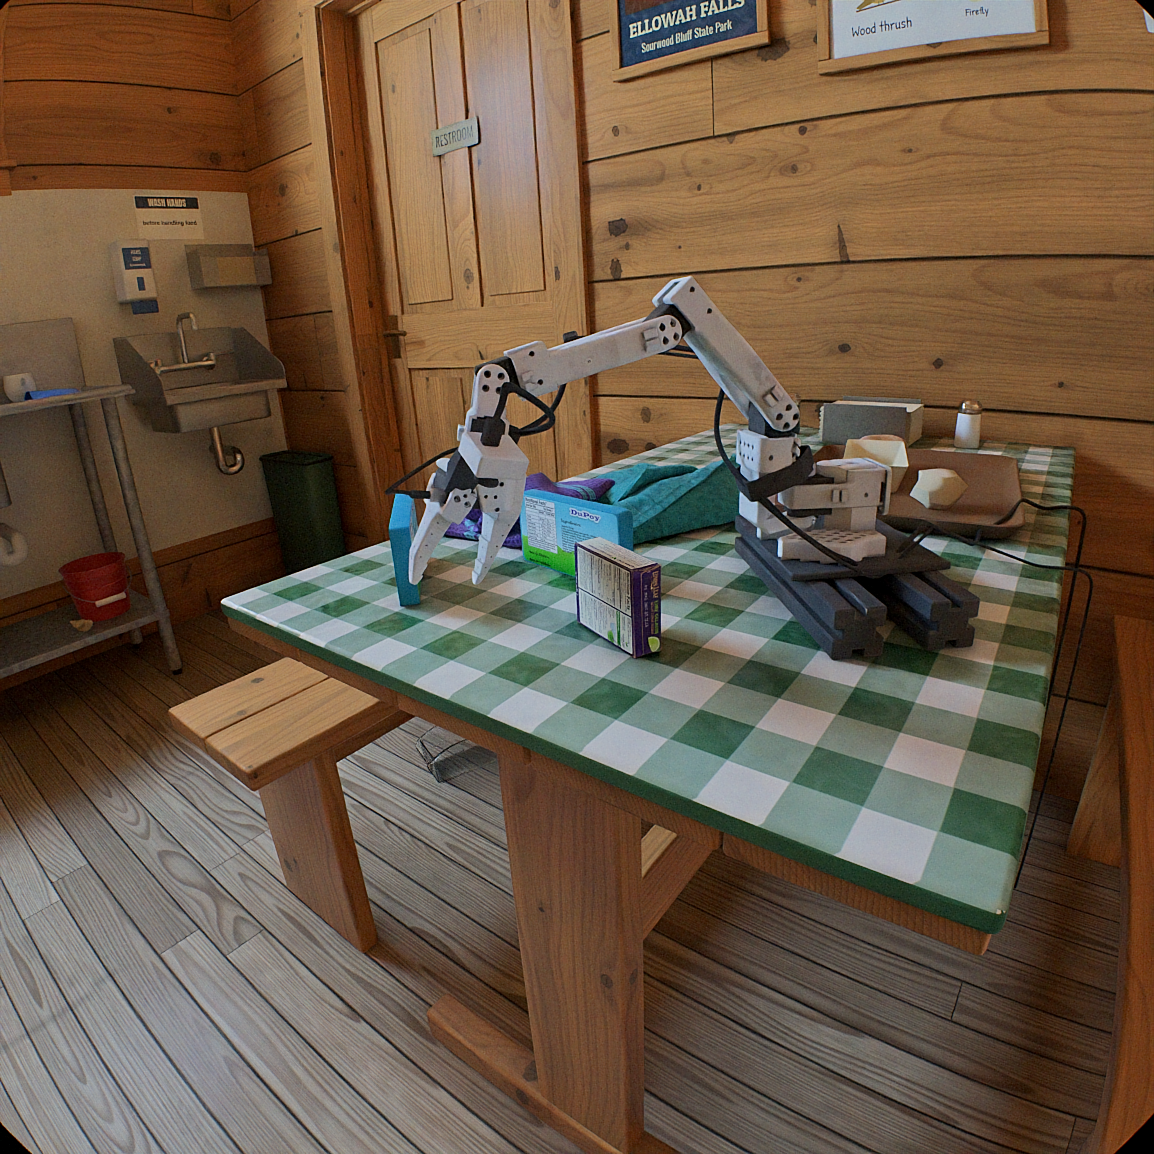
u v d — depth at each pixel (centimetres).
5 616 205.2
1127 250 102.4
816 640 52.2
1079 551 83.6
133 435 228.9
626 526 62.6
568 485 87.5
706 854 89.7
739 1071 89.7
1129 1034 45.8
